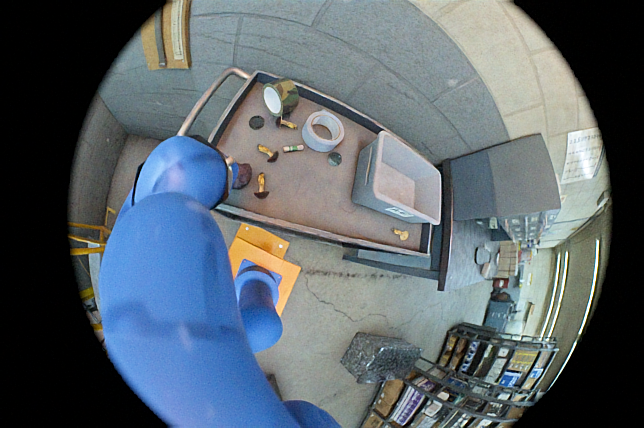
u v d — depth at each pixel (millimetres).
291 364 1016
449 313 2199
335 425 52
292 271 486
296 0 144
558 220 737
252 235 1041
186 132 242
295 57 330
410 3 125
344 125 502
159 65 154
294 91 335
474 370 1432
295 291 1144
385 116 537
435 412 628
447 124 481
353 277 1383
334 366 1186
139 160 596
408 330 1671
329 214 446
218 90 422
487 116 359
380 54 297
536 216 313
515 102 237
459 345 1839
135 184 66
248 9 139
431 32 186
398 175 586
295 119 425
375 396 1353
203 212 66
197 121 594
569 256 943
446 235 615
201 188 96
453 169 645
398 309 1605
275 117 398
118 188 462
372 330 1423
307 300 1176
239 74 311
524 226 445
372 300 1453
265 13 168
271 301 283
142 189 63
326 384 1112
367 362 1023
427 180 573
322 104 464
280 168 396
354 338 1307
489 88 259
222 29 175
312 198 429
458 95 342
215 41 208
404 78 357
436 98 391
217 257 60
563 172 282
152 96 298
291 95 335
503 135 392
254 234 1048
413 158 489
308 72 387
